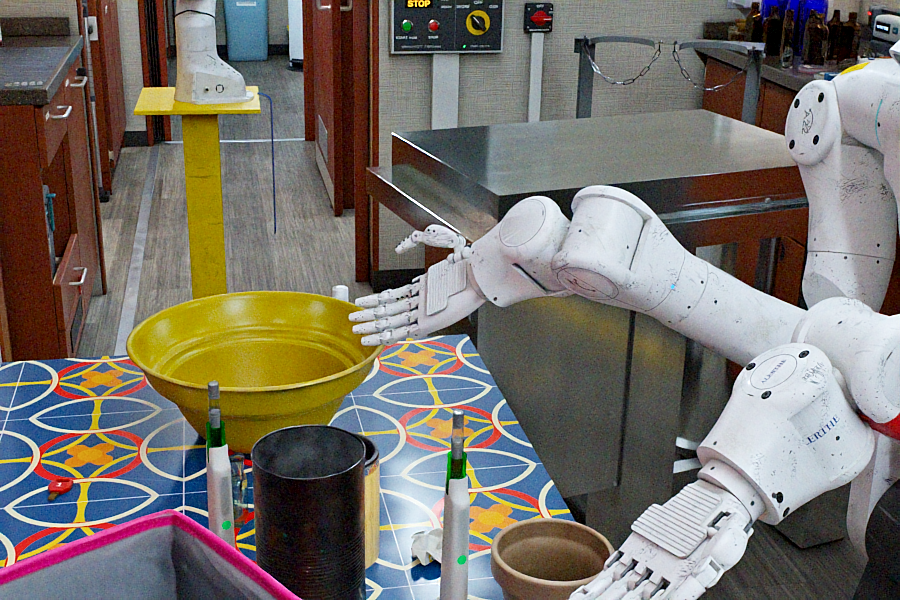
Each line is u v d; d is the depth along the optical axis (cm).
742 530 80.4
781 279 362.2
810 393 84.8
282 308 159.9
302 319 159.5
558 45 402.3
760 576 259.4
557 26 399.9
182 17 322.4
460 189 221.2
